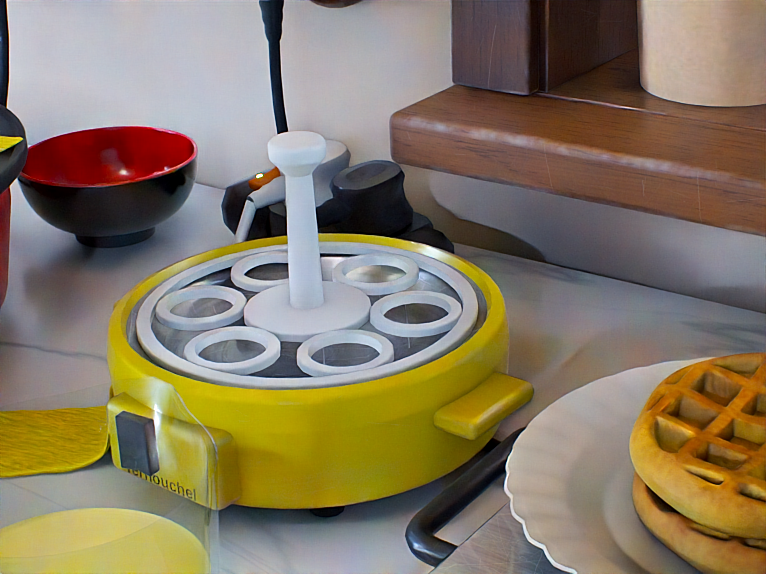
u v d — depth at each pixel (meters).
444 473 0.672
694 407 0.567
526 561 0.557
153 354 0.677
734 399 0.570
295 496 0.650
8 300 0.900
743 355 0.593
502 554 0.561
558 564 0.517
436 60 0.927
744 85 0.848
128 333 0.703
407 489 0.663
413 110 0.870
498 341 0.688
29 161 0.983
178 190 0.948
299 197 0.688
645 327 0.835
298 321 0.699
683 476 0.525
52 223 0.947
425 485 0.693
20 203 1.049
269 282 0.743
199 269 0.761
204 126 1.062
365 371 0.653
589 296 0.875
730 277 0.861
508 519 0.583
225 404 0.638
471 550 0.564
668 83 0.865
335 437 0.638
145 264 0.942
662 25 0.853
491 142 0.832
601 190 0.801
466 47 0.894
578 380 0.781
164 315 0.713
